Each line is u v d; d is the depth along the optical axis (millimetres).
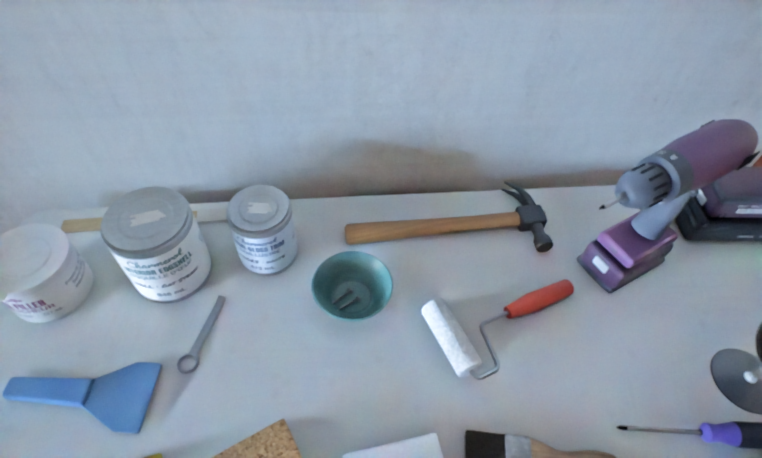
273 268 697
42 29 584
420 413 597
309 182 833
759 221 752
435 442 553
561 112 760
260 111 707
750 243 776
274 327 659
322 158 791
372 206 795
